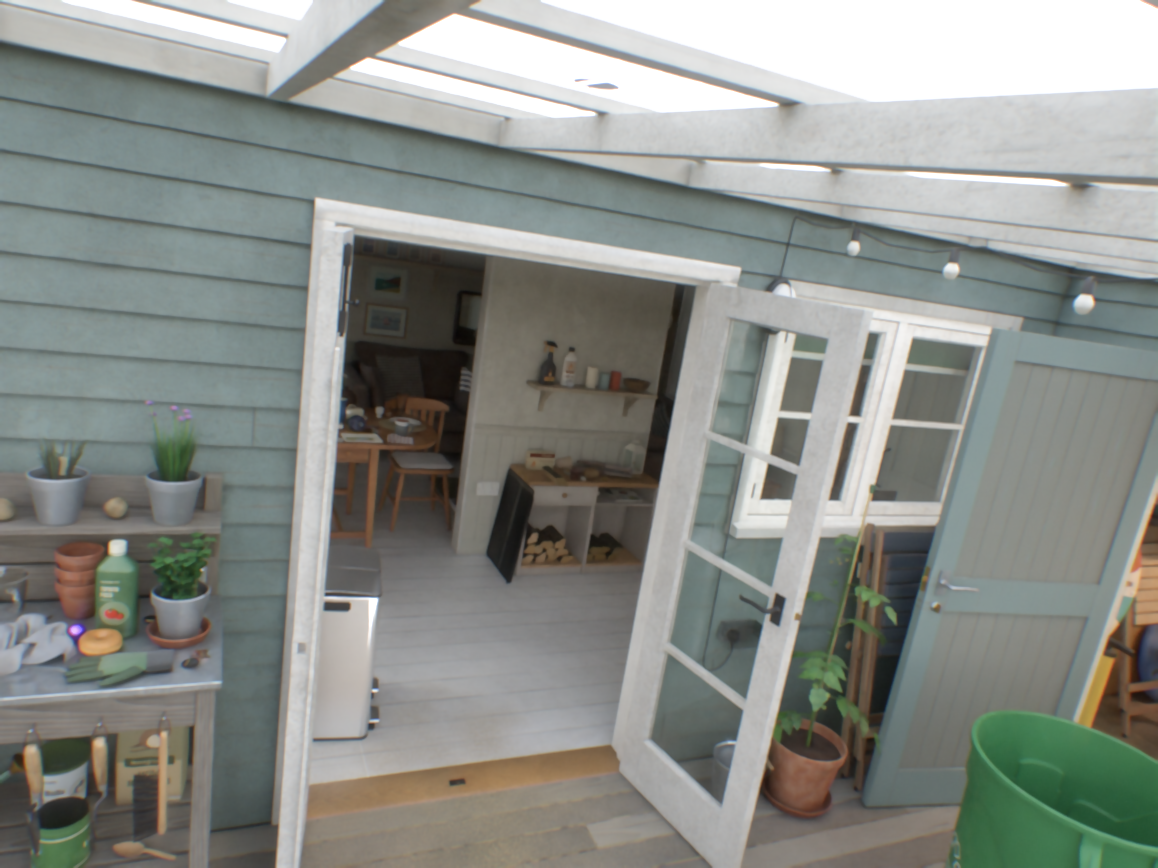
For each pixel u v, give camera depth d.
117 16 1.799
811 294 2.925
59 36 1.831
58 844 1.961
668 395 7.140
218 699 2.473
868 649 3.261
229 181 2.090
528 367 4.951
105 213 2.001
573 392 4.911
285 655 2.500
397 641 3.931
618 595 4.873
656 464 5.643
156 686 1.861
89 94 1.924
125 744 2.206
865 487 3.330
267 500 2.368
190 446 2.244
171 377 2.172
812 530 2.393
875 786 3.198
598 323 5.057
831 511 3.300
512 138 2.178
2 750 2.264
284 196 2.161
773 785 3.163
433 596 4.470
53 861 1.968
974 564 3.023
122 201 2.011
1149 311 3.175
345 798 2.815
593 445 5.283
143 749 2.224
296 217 2.183
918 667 3.082
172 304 2.120
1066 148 0.748
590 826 2.877
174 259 2.092
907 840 3.083
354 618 3.003
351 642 3.026
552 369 4.892
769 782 3.199
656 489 5.150
